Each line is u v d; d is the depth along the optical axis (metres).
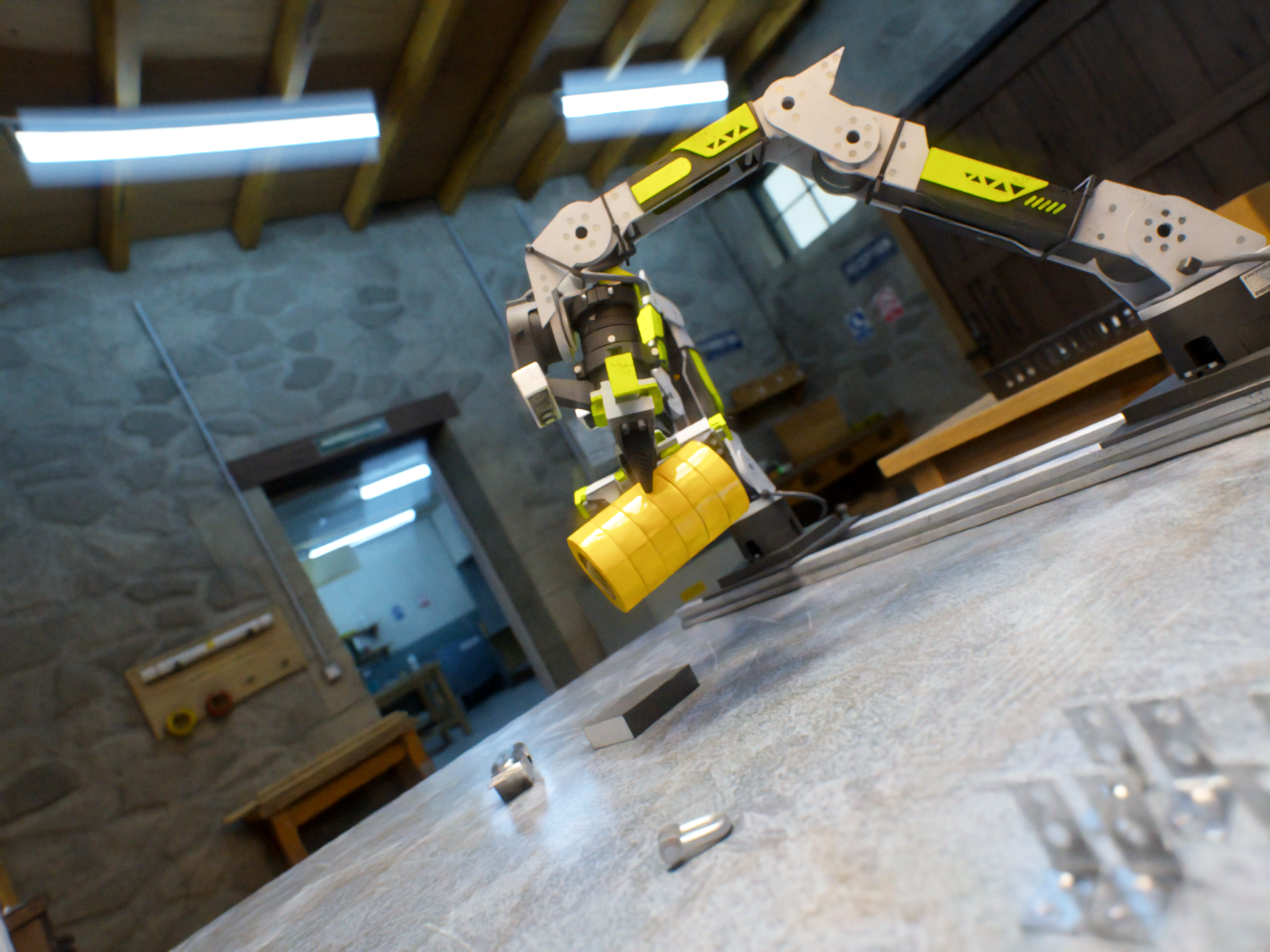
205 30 3.676
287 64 3.887
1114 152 5.049
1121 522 0.615
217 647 4.156
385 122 4.747
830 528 1.193
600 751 0.795
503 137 5.659
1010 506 0.842
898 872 0.320
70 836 3.706
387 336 5.322
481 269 5.892
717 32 5.519
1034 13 5.146
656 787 0.588
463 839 0.756
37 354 4.281
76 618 3.972
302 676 4.375
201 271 4.855
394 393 5.207
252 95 4.145
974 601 0.615
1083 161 5.173
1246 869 0.239
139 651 4.050
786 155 0.793
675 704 0.808
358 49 4.219
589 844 0.548
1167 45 4.744
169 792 3.921
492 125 5.186
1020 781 0.272
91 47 3.515
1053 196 0.714
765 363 7.104
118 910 3.704
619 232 0.751
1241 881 0.236
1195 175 4.830
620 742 0.783
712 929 0.354
